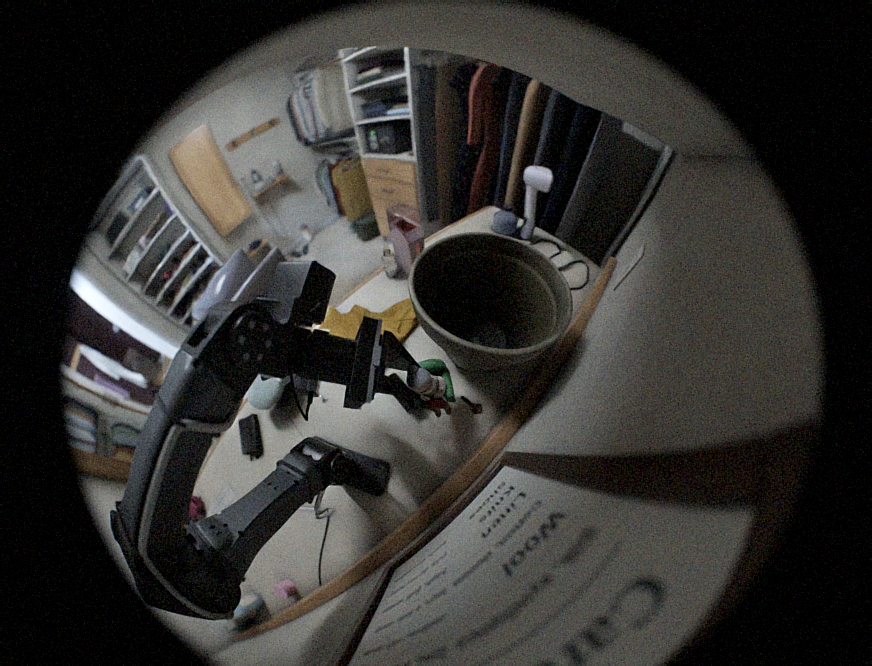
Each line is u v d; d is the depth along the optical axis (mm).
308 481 222
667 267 135
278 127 700
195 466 73
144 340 548
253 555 107
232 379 111
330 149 1187
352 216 1794
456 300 447
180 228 644
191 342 89
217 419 98
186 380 72
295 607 191
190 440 72
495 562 87
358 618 89
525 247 323
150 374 1176
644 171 409
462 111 464
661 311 120
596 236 922
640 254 254
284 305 154
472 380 457
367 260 1825
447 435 417
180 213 492
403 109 586
